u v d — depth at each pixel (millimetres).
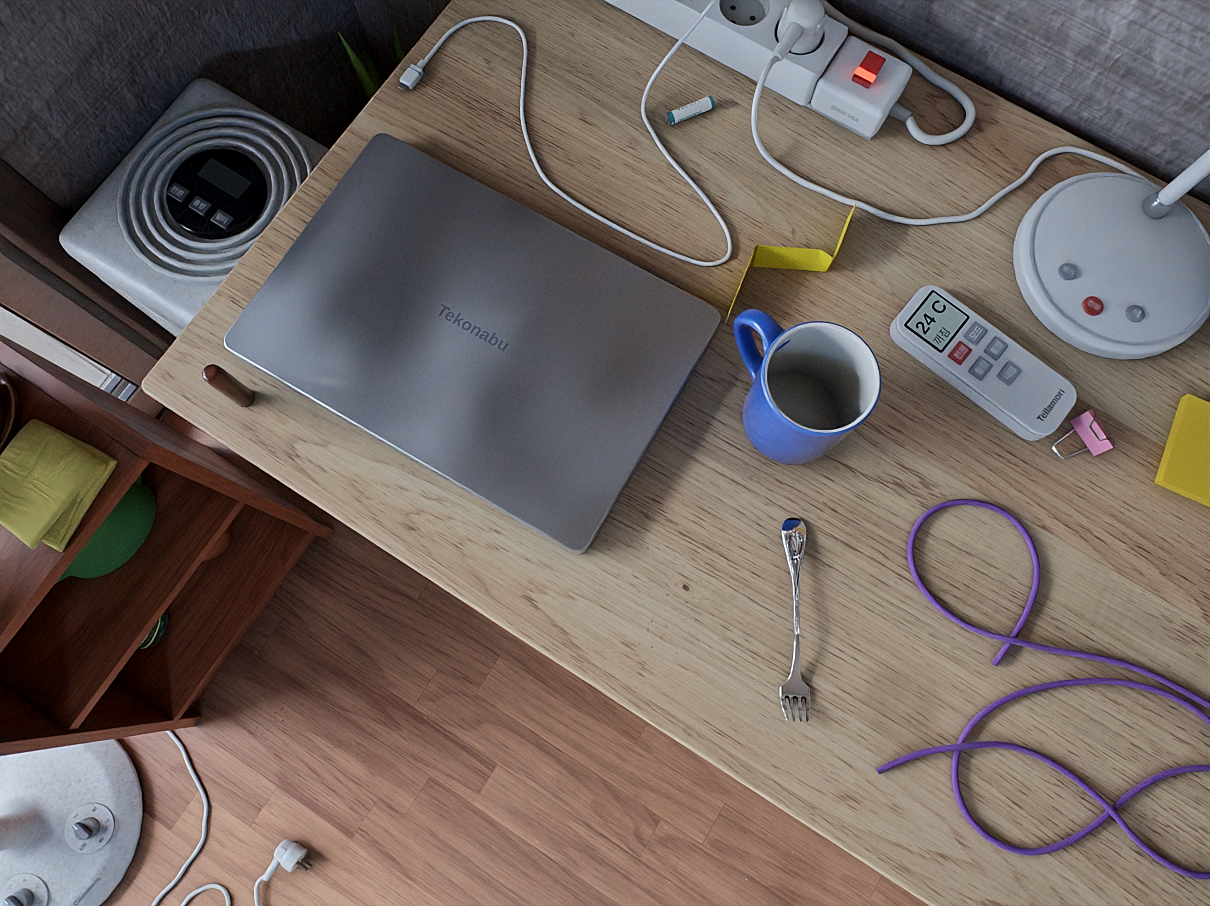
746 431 627
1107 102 683
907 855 565
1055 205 665
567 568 609
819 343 582
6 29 807
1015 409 624
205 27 1012
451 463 609
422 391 622
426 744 1270
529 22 724
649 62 715
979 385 628
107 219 941
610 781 1260
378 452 629
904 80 673
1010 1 655
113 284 971
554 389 623
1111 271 652
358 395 621
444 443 613
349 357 628
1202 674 595
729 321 658
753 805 1253
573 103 704
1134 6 605
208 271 922
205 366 644
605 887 1224
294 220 675
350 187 663
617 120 701
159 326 1217
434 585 1328
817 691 590
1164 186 691
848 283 667
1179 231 661
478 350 630
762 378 546
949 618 601
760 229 677
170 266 928
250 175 944
